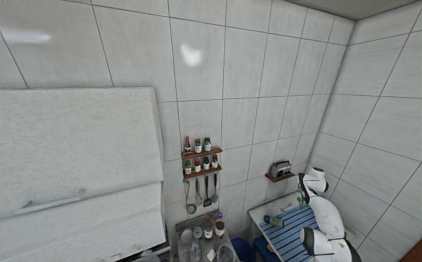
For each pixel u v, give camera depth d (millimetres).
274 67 875
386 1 755
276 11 747
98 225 337
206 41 673
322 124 1293
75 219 353
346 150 1143
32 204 367
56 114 317
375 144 979
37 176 348
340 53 1051
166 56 634
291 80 969
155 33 588
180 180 929
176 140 809
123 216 360
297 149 1314
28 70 492
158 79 656
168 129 766
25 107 294
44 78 514
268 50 815
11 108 287
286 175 1247
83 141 357
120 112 364
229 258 888
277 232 1174
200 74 720
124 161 416
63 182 375
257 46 781
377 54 916
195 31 640
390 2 764
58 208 385
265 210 1381
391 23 847
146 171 455
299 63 938
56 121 322
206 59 704
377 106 946
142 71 620
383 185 967
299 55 913
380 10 847
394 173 912
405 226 897
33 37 468
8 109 286
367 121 1004
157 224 375
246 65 798
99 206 390
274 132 1102
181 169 899
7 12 431
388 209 959
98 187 415
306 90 1061
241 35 725
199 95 760
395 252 953
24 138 312
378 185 991
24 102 291
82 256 318
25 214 368
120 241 345
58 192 379
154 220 371
